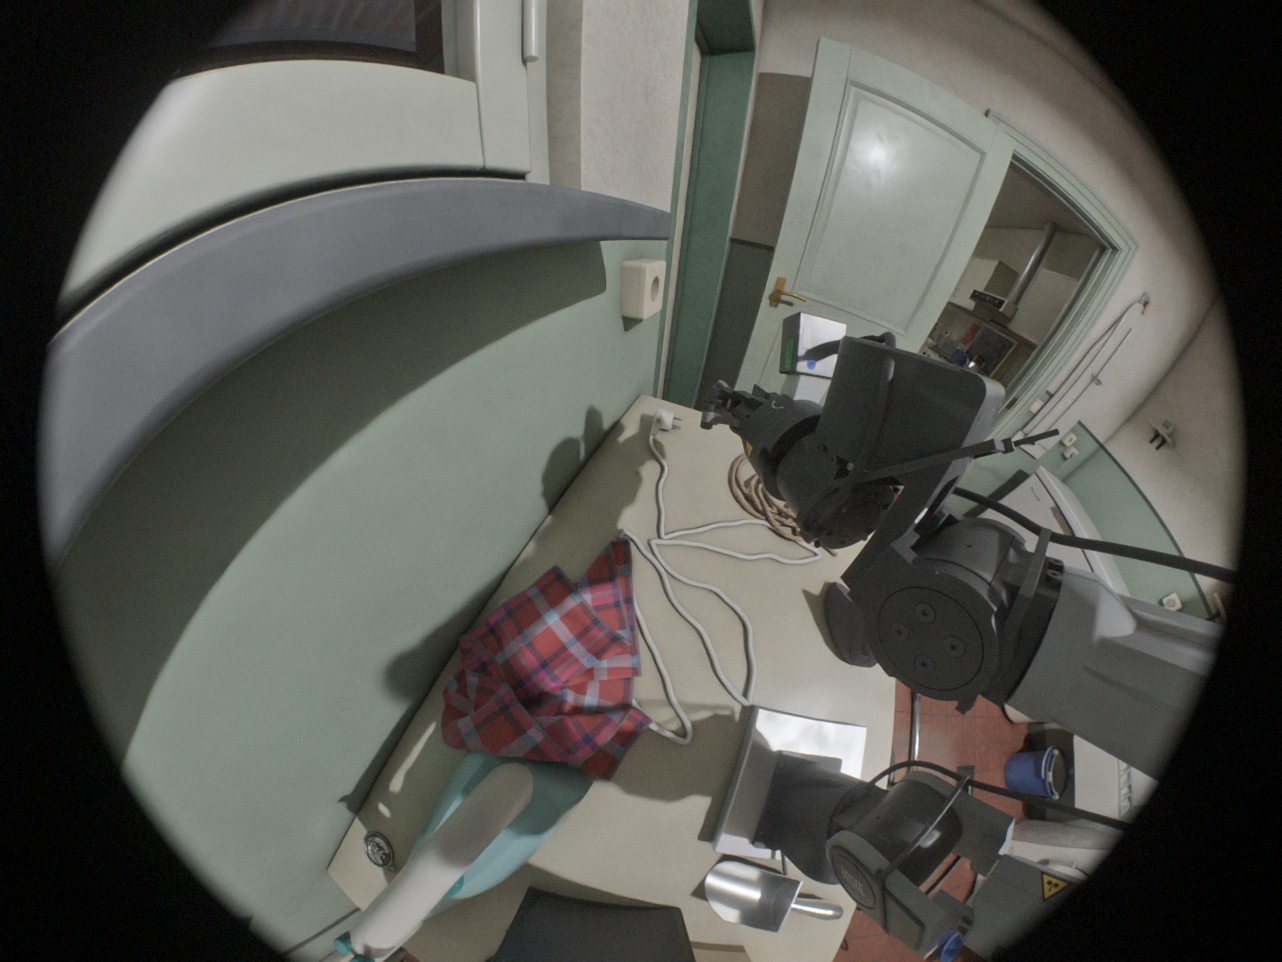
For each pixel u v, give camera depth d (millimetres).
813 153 473
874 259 659
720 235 901
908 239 547
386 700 131
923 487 66
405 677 153
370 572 121
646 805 136
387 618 136
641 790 147
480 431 195
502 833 77
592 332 301
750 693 207
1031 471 747
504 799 82
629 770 160
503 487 246
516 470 259
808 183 556
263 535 56
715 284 1072
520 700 188
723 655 240
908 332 787
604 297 293
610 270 278
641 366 513
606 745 174
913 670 55
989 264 1037
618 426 485
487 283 146
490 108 82
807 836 76
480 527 227
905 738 532
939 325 2008
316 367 70
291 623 67
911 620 60
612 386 417
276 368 52
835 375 98
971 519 71
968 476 1064
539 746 133
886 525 82
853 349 83
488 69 59
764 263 987
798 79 355
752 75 376
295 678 62
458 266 120
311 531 82
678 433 481
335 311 69
